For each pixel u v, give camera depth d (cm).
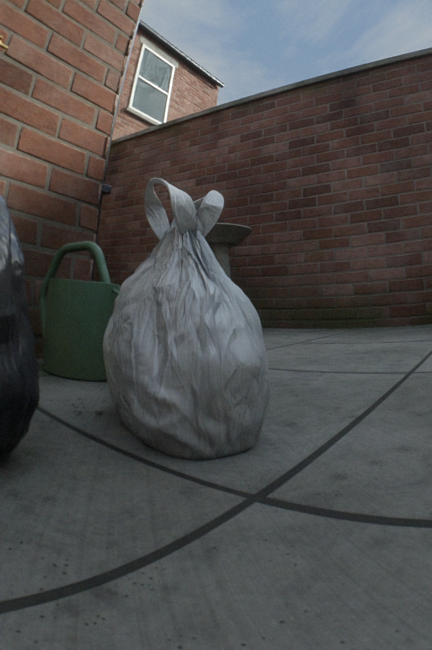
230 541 17.7
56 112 90.3
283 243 258.8
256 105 308.0
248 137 300.1
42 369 60.4
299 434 41.3
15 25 78.6
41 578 8.1
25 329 26.6
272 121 295.9
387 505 23.1
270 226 266.8
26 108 81.2
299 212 261.4
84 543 13.3
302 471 30.5
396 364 88.5
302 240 254.2
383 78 270.0
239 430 34.3
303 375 81.0
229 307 38.9
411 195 235.6
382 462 31.9
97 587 9.5
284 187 272.5
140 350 35.7
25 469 20.2
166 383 32.6
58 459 24.6
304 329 225.8
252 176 286.7
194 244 45.6
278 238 261.1
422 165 238.9
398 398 56.9
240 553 16.4
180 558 14.8
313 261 246.3
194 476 27.7
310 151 273.6
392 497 24.4
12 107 77.2
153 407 31.8
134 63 661.1
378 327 214.8
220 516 21.1
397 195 239.3
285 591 12.8
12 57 77.7
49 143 86.9
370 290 225.9
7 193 73.4
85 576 10.1
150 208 51.7
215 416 33.0
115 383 41.1
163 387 32.4
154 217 51.8
